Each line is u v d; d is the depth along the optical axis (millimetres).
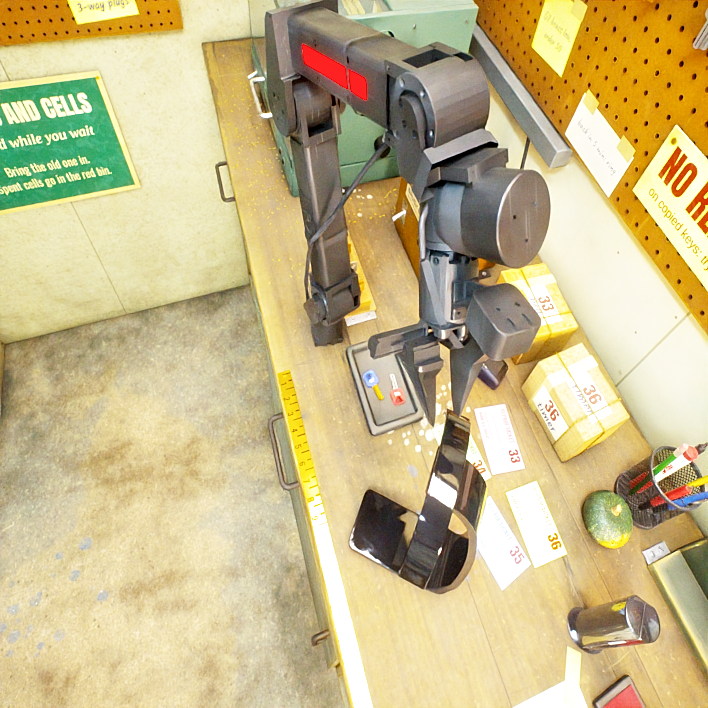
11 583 1387
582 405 712
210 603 1415
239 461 1635
